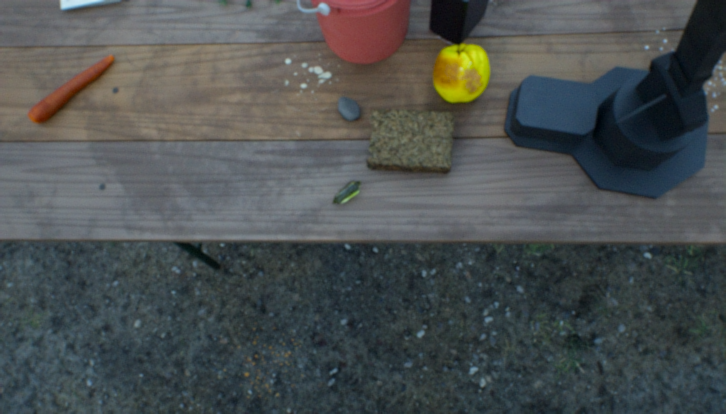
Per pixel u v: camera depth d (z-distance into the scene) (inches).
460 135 33.48
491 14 35.04
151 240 34.04
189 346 62.07
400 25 32.32
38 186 35.12
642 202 31.66
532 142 32.57
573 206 31.95
